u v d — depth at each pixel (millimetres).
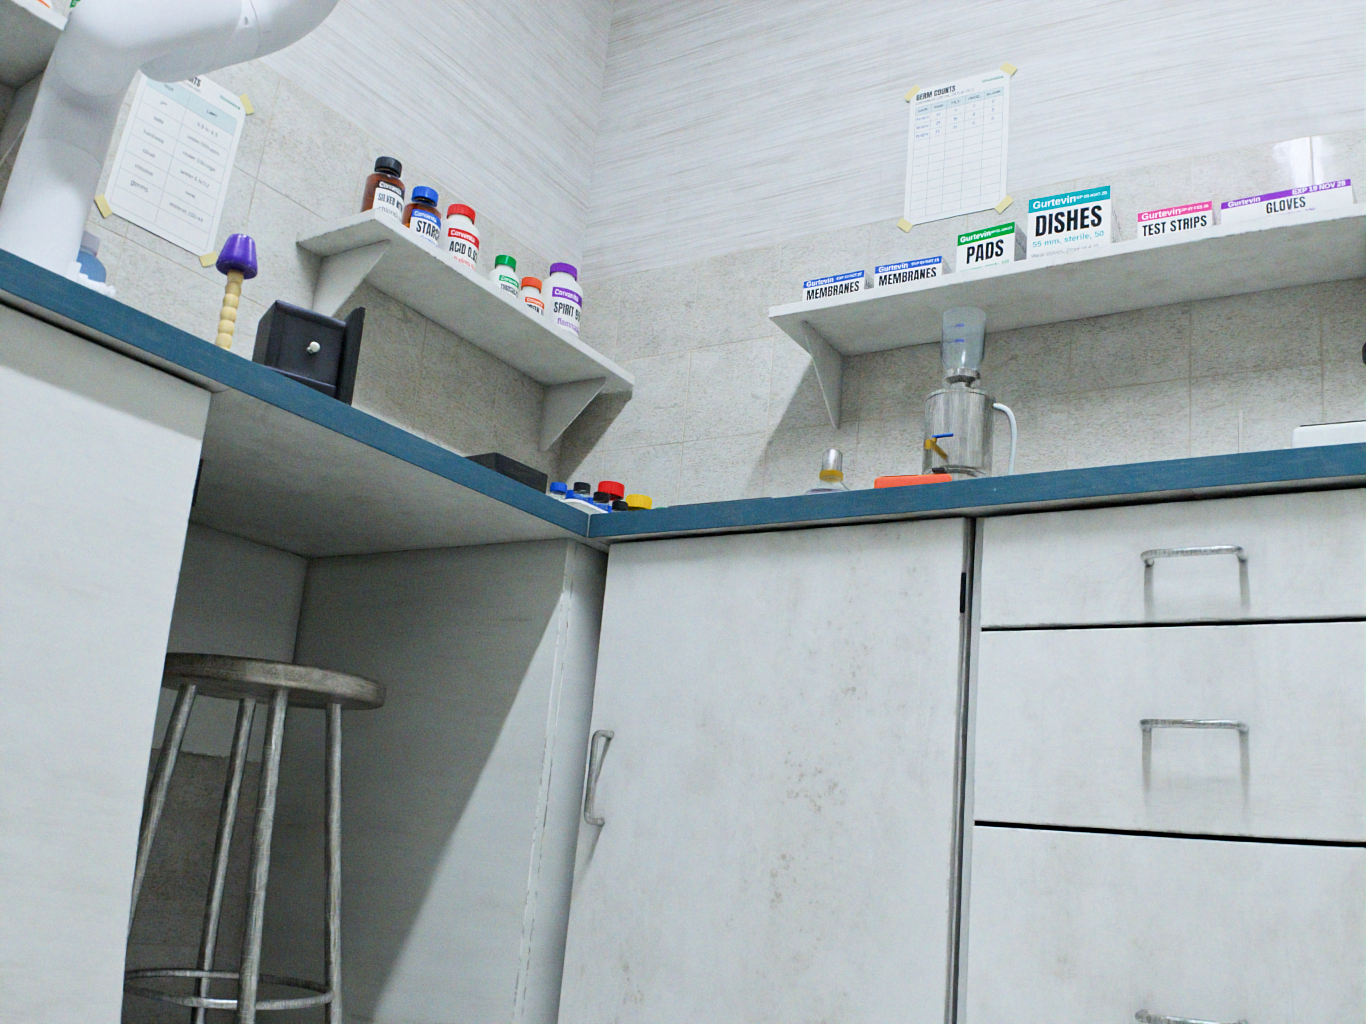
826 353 2213
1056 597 1352
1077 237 1920
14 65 1438
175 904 1749
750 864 1471
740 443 2361
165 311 1762
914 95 2330
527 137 2529
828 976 1390
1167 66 2083
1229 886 1201
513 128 2490
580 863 1596
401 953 1681
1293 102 1956
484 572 1760
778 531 1556
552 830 1644
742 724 1519
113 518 1086
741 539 1581
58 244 1056
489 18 2426
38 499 1017
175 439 1148
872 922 1377
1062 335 2072
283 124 1959
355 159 2103
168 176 1757
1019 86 2222
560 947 1653
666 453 2448
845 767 1435
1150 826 1250
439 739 1733
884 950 1363
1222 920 1197
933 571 1433
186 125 1782
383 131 2165
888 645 1442
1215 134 2013
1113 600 1319
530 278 2355
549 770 1642
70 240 1072
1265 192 1948
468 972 1616
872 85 2389
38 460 1017
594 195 2707
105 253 1664
